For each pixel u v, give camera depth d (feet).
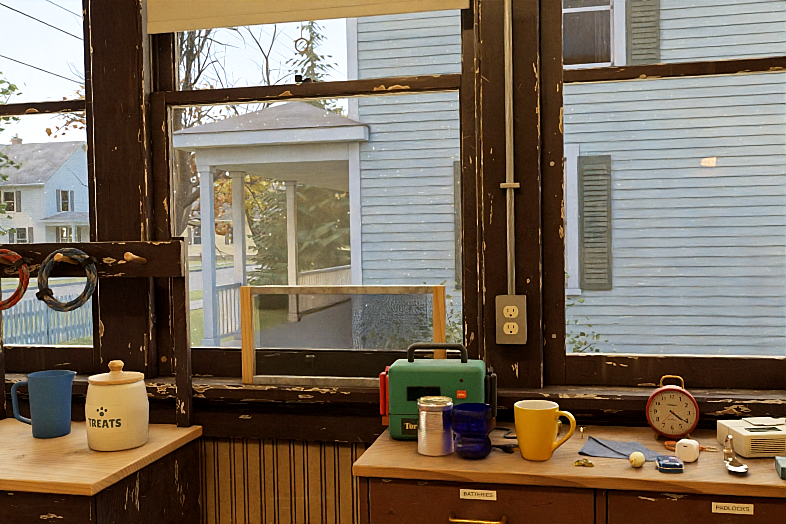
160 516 5.903
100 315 6.947
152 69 7.016
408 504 5.060
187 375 6.412
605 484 4.752
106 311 6.933
